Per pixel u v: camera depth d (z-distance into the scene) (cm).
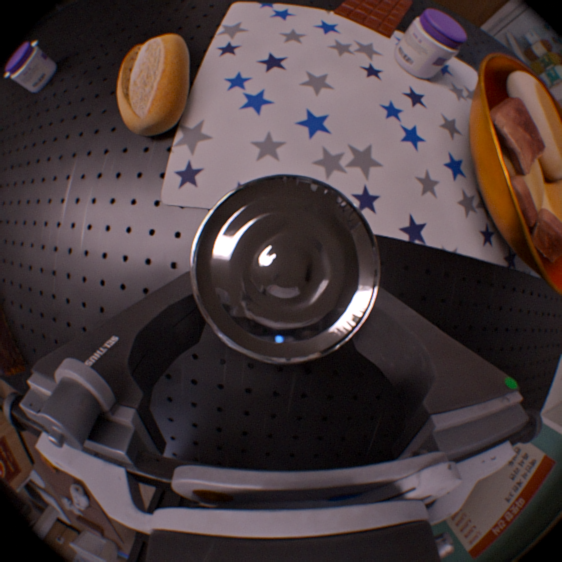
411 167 21.8
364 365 23.1
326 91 20.5
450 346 8.1
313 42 19.9
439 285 23.3
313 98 20.5
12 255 18.7
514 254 23.7
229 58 19.4
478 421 5.3
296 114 20.5
